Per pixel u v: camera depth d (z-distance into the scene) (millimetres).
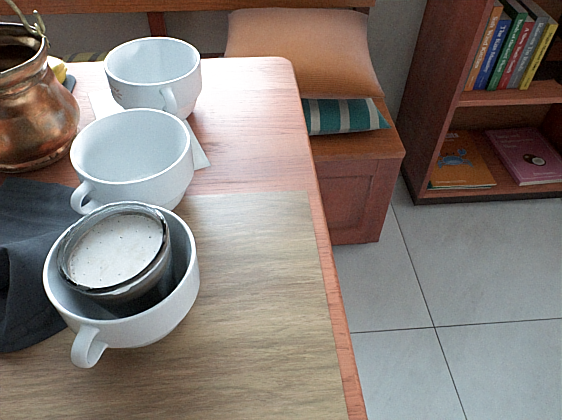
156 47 626
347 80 971
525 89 1250
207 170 564
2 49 551
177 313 366
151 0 1207
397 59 1454
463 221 1511
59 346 404
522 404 1112
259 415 367
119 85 549
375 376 1154
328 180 1158
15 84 485
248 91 682
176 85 553
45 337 408
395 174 1152
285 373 391
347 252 1417
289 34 1025
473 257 1411
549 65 1335
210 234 493
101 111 639
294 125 627
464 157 1553
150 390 379
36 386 380
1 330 400
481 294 1322
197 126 623
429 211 1539
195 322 422
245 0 1228
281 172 563
